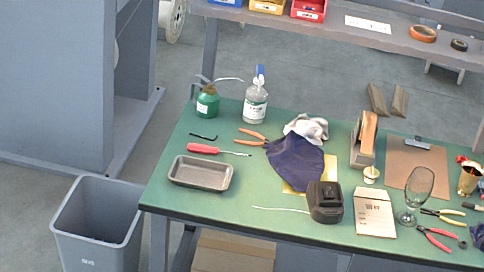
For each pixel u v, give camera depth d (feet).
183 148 6.269
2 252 8.063
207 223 5.472
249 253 7.167
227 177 5.898
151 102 11.702
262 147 6.419
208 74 6.926
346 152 6.564
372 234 5.455
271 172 6.107
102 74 8.632
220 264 6.966
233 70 13.392
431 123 12.561
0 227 8.472
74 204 7.358
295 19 5.713
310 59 14.342
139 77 11.446
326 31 5.631
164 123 11.325
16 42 8.571
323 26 5.659
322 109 12.448
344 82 13.580
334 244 5.354
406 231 5.569
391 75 14.225
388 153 6.630
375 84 13.709
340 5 17.780
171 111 11.699
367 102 12.945
